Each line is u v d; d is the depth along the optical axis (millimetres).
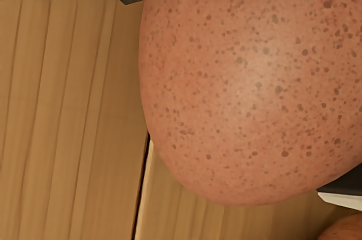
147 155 197
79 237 186
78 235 185
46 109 175
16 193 174
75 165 182
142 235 198
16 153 172
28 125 173
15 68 169
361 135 156
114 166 189
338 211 247
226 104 153
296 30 147
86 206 186
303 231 237
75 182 183
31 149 174
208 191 164
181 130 159
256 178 158
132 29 187
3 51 167
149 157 197
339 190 175
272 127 152
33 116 174
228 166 158
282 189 161
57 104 177
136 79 190
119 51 186
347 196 175
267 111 151
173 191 202
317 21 146
